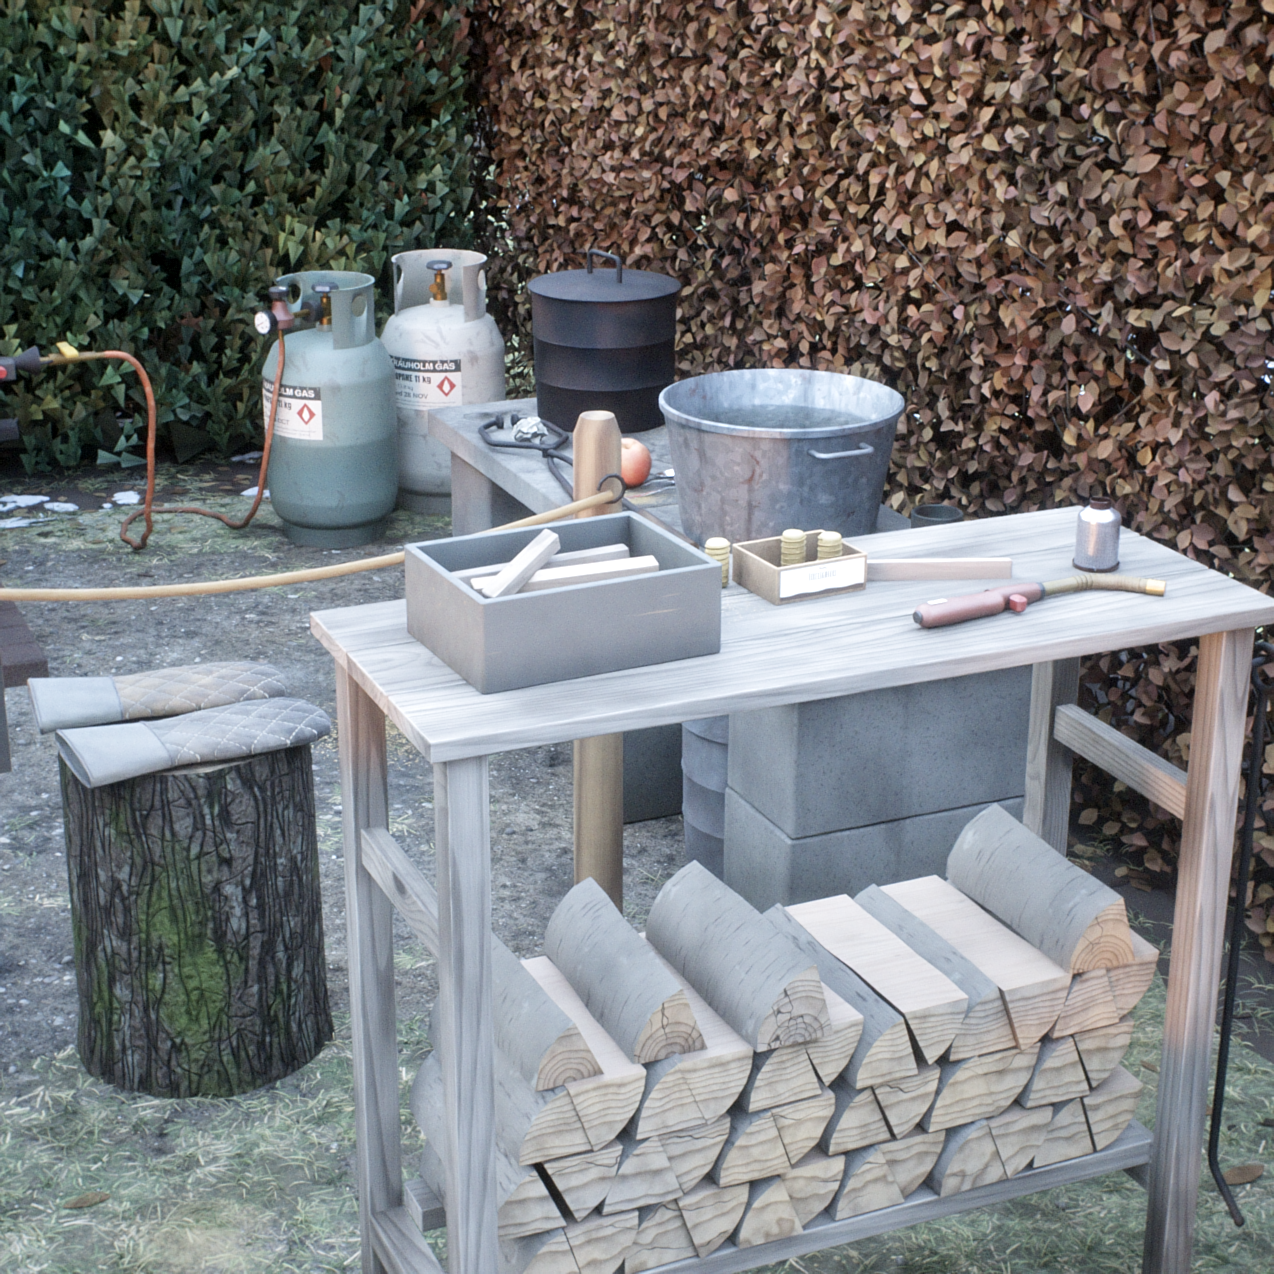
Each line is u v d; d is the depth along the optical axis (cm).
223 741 304.3
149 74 554.7
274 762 308.5
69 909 368.6
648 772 397.0
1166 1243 266.5
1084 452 372.1
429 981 347.3
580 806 316.5
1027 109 449.6
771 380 391.6
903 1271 280.9
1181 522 351.4
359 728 237.7
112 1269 280.7
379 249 586.4
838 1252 284.5
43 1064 324.8
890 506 428.3
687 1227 242.4
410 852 388.3
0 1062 325.2
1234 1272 281.0
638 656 222.2
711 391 388.6
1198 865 250.5
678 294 523.3
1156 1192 266.6
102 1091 318.2
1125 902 372.0
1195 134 343.6
